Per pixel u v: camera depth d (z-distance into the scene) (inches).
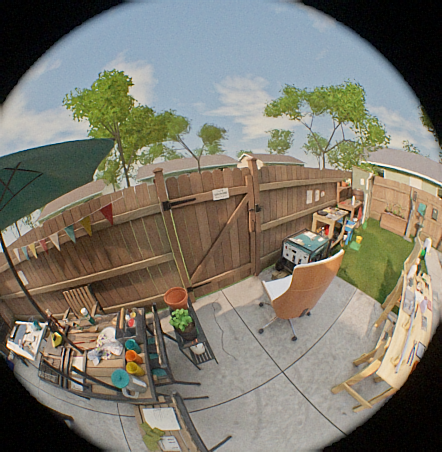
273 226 84.40
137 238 57.96
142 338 32.15
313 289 32.49
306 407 13.60
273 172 74.03
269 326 56.75
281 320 58.01
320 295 36.78
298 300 35.77
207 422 17.08
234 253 80.74
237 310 70.32
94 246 50.48
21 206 18.10
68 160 15.19
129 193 51.06
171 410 16.23
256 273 92.17
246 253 84.39
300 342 43.40
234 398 27.07
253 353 45.42
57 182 25.95
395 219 77.21
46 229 36.44
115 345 27.52
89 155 16.88
